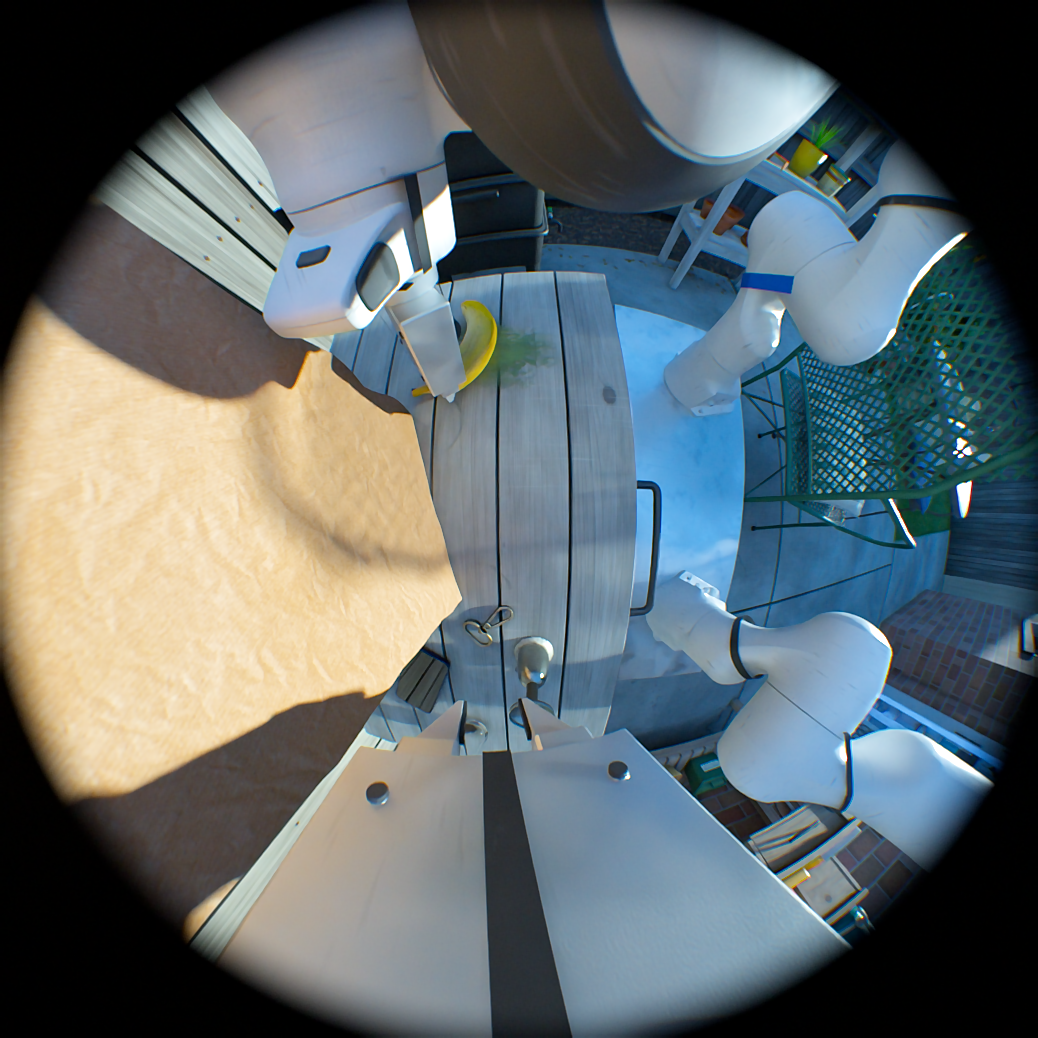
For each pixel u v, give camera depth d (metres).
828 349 0.088
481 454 0.250
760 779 0.074
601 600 0.250
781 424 0.685
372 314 0.065
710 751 0.573
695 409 0.388
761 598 0.748
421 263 0.066
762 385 0.681
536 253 0.402
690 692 0.803
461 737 0.067
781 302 0.123
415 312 0.096
